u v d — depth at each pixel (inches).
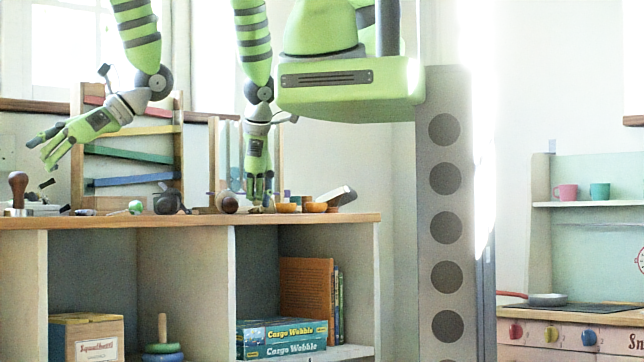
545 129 117.17
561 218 114.11
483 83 84.70
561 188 111.04
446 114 80.76
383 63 76.52
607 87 111.64
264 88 91.68
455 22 81.46
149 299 103.11
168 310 100.79
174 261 100.26
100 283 101.84
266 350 99.58
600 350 97.28
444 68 80.89
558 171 114.53
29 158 98.29
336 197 108.57
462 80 80.50
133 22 77.04
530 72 118.80
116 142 100.00
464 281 79.82
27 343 82.15
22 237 83.08
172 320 100.29
